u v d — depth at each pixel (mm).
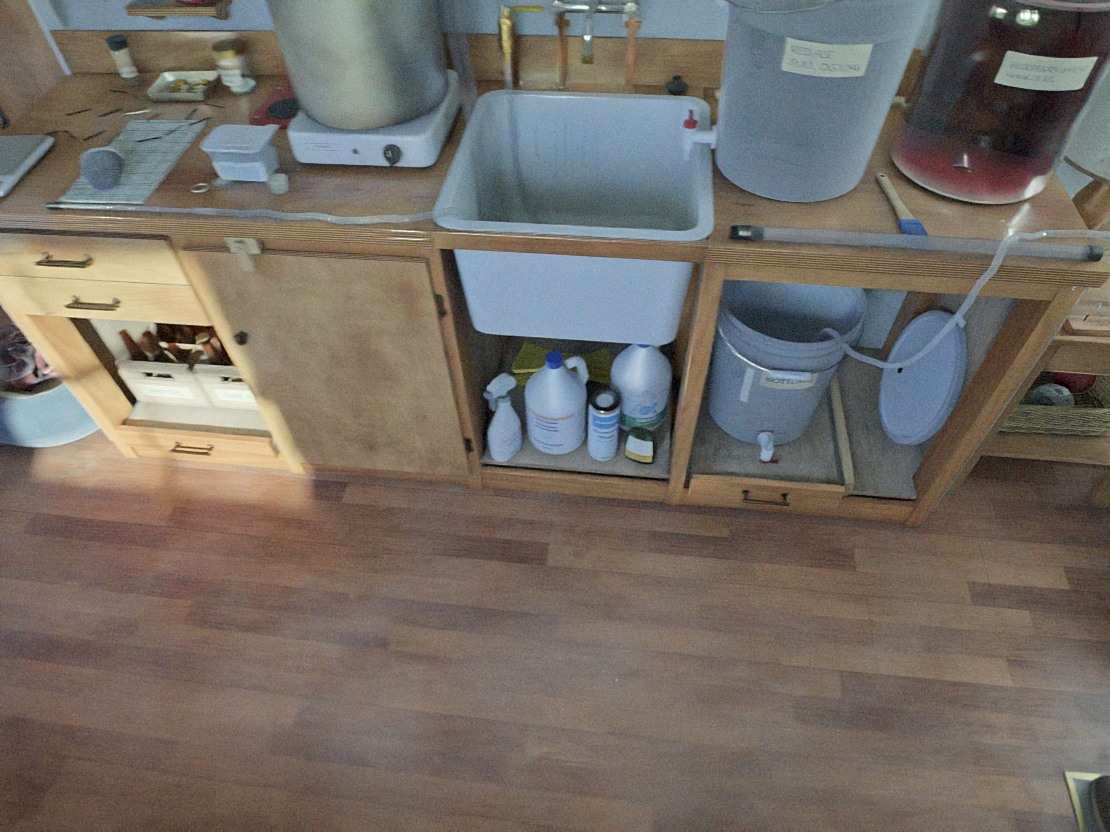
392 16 1202
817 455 1847
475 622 1713
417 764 1512
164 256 1409
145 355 2012
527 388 1800
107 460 2052
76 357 1788
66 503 1959
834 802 1444
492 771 1500
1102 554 1781
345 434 1802
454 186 1354
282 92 1605
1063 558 1778
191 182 1398
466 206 1425
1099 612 1684
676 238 1235
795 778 1475
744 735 1533
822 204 1297
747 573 1777
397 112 1320
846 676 1607
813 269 1274
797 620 1696
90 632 1716
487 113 1556
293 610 1743
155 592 1781
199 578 1804
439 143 1400
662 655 1651
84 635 1711
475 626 1707
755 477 1809
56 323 1715
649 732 1543
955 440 1600
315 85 1279
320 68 1247
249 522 1907
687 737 1534
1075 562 1770
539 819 1440
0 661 1673
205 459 2029
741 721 1552
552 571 1795
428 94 1343
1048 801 1430
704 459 1848
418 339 1505
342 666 1652
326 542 1863
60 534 1895
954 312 1738
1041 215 1264
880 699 1573
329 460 1903
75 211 1347
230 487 1981
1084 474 1937
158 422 1974
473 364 1785
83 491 1984
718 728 1544
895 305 2008
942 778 1466
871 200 1302
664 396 1859
